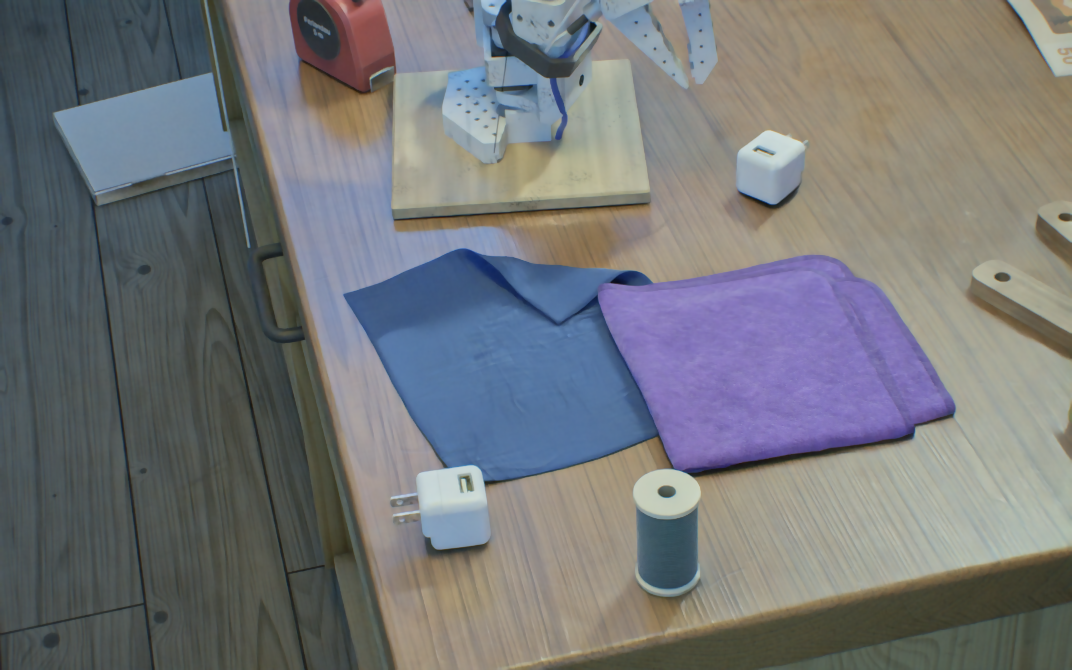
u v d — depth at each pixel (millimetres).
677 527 933
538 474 1033
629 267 1170
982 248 1168
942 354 1094
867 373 1069
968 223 1188
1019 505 999
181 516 2366
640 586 966
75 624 2237
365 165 1268
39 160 2987
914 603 968
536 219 1212
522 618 954
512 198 1213
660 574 952
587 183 1222
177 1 3352
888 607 965
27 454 2467
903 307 1128
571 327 1126
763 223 1198
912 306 1128
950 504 1001
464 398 1082
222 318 2664
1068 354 1089
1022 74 1315
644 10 1160
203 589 2270
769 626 952
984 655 1037
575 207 1219
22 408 2537
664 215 1209
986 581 971
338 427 1070
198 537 2337
